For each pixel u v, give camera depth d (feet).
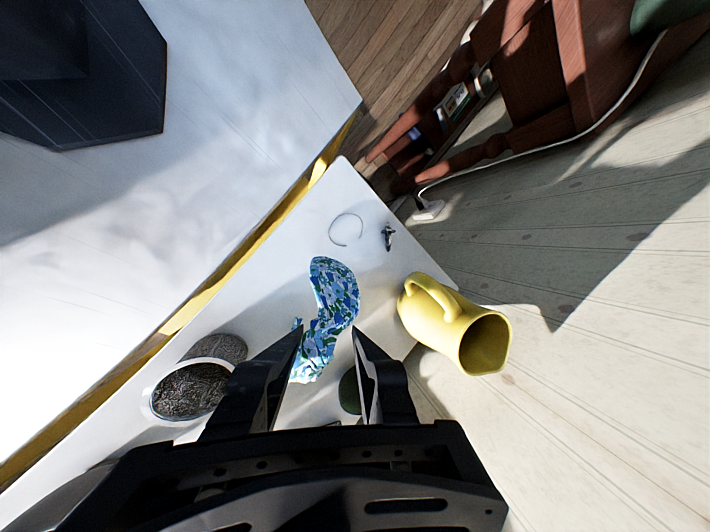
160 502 0.295
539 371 0.849
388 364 0.388
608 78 1.284
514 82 1.500
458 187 2.340
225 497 0.215
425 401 1.076
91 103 0.705
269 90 0.844
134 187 0.780
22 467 1.445
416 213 2.531
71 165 0.736
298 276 0.937
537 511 0.694
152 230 0.817
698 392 0.659
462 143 3.184
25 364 0.812
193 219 0.846
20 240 0.744
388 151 3.022
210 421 0.297
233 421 0.298
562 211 1.232
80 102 0.700
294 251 0.907
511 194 1.624
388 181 3.697
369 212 0.987
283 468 0.282
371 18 3.121
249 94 0.827
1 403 0.822
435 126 3.190
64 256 0.773
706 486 0.596
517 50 1.397
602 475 0.662
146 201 0.796
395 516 0.254
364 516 0.248
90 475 0.790
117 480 0.255
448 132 3.286
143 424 0.869
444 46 3.543
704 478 0.601
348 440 0.290
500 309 1.096
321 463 0.289
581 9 1.128
